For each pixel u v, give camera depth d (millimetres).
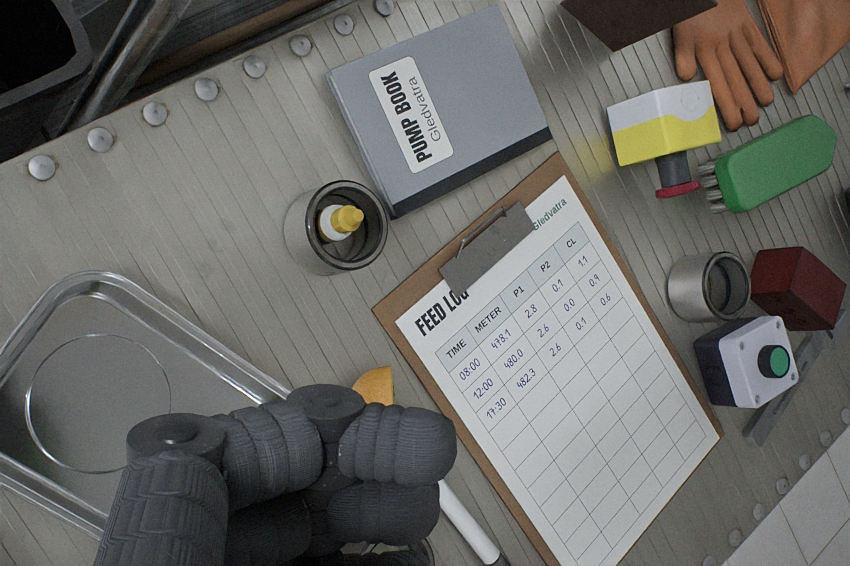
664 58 830
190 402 585
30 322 512
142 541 110
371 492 160
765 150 826
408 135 675
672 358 807
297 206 618
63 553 550
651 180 812
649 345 794
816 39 920
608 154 789
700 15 842
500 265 719
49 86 662
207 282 603
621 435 772
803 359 886
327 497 160
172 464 127
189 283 598
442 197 700
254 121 627
